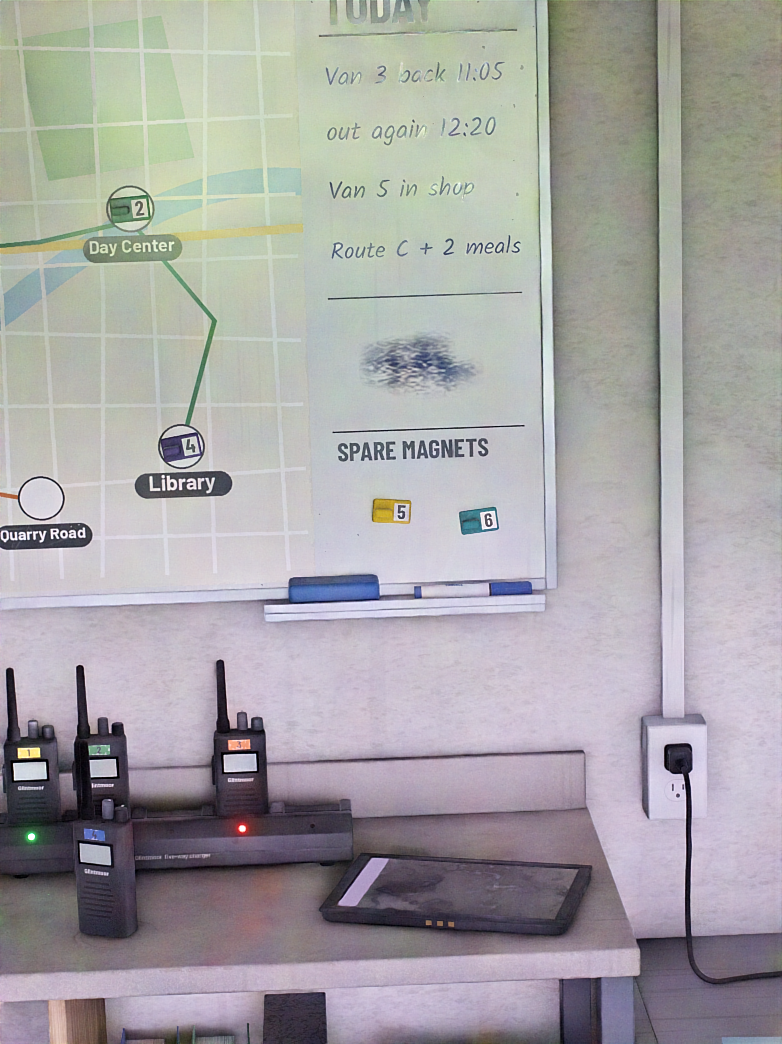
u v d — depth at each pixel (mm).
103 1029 2915
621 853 2943
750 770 2927
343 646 2878
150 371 2787
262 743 2741
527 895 2595
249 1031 2973
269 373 2792
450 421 2811
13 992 2463
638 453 2844
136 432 2800
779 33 2751
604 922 2551
